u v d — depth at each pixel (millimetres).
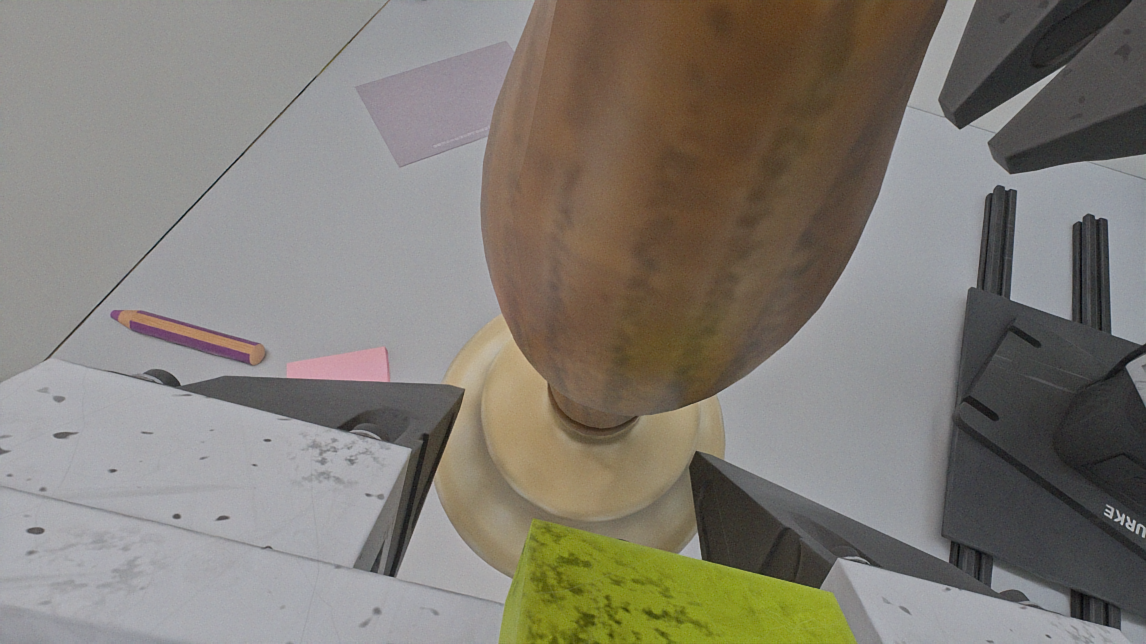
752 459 469
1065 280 569
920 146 645
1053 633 77
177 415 66
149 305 503
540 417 111
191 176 541
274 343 493
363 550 59
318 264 532
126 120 466
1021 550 421
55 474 55
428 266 537
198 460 61
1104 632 81
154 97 481
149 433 63
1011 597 90
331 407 88
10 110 391
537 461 112
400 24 693
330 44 647
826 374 508
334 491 63
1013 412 460
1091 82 81
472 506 151
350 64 656
